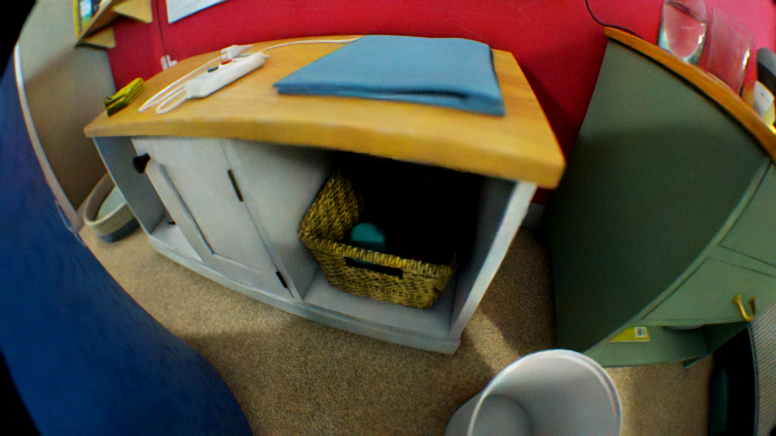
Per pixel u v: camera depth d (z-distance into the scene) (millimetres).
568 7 358
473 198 543
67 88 382
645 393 386
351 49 333
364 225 569
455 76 238
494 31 444
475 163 197
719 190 135
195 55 575
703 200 159
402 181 641
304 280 497
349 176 554
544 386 345
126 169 455
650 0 261
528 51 453
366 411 424
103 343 122
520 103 250
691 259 169
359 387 458
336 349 510
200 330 491
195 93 255
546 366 307
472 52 354
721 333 301
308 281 515
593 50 401
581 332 367
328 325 541
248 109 225
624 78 317
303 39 481
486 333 544
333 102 227
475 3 411
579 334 371
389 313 494
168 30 505
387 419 416
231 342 487
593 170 436
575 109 506
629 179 314
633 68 286
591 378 265
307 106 222
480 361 500
